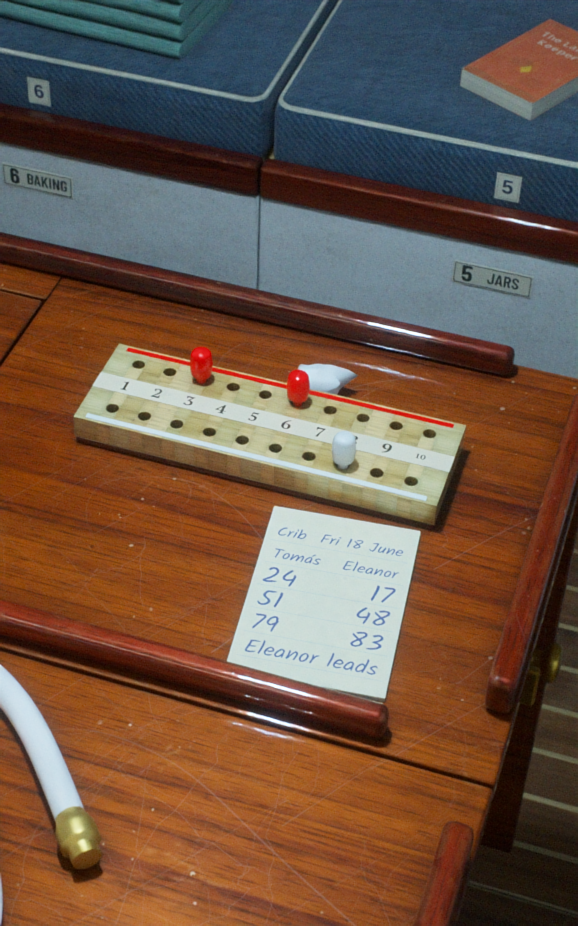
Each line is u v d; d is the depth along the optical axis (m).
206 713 1.022
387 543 1.125
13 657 1.050
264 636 1.064
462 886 0.940
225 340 1.280
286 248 2.164
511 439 1.208
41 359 1.258
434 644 1.067
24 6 2.165
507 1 2.259
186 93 2.093
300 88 2.085
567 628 2.070
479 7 2.245
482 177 2.033
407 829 0.966
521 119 2.047
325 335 1.287
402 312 2.171
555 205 2.027
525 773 1.579
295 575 1.102
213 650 1.058
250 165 2.093
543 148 2.004
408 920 0.924
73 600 1.085
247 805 0.975
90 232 2.249
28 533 1.127
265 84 2.094
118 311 1.301
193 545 1.124
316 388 1.218
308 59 2.141
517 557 1.124
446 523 1.145
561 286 2.069
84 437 1.187
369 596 1.091
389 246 2.111
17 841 0.953
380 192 2.059
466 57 2.150
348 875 0.943
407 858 0.952
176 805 0.974
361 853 0.954
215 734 1.011
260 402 1.193
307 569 1.106
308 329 1.285
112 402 1.189
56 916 0.919
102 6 2.118
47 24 2.160
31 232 2.282
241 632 1.065
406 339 1.261
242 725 1.017
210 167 2.111
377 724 0.999
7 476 1.166
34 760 0.975
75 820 0.936
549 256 2.039
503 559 1.122
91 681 1.038
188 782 0.986
